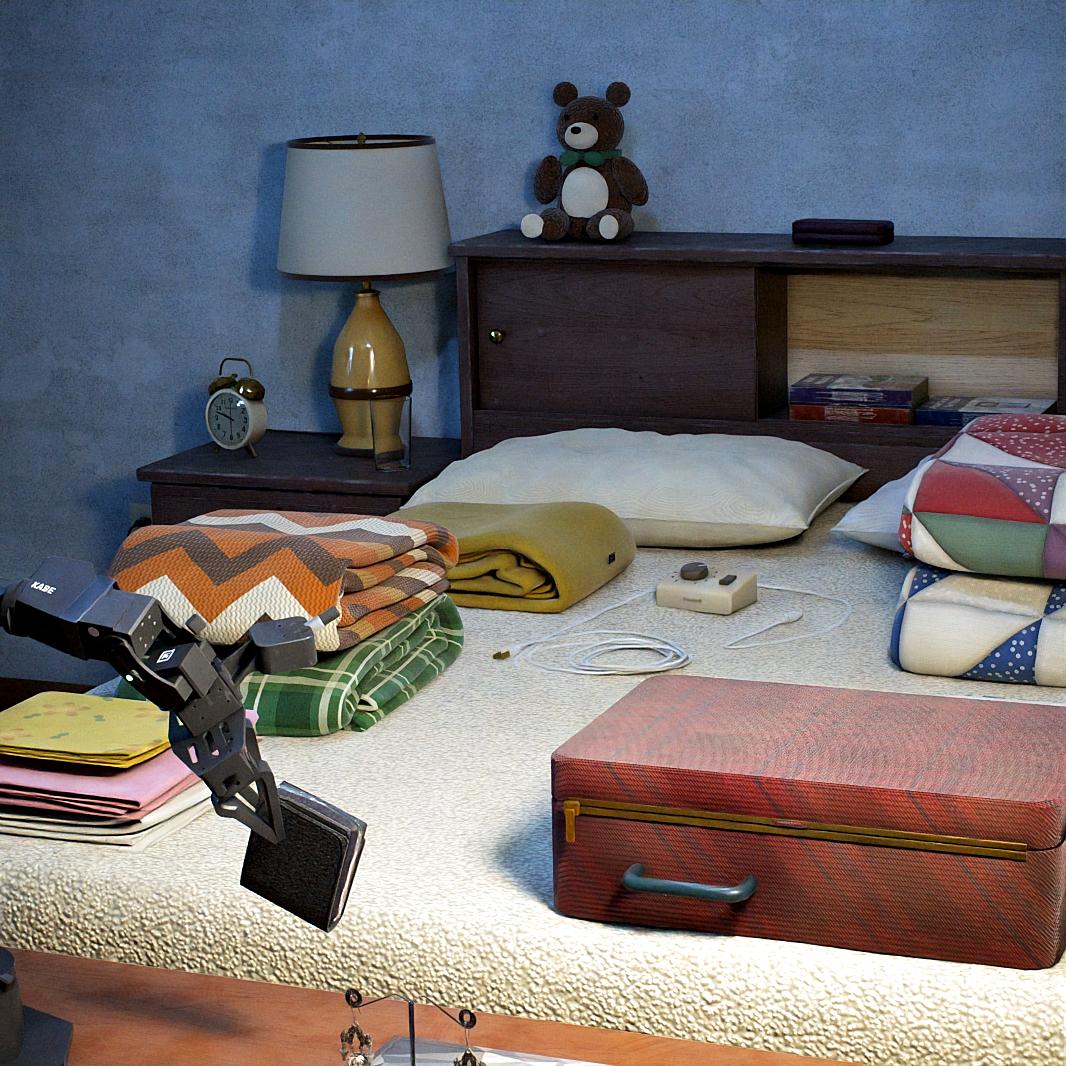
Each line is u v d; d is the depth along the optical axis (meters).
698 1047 2.131
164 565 2.905
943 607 3.037
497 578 3.452
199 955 2.409
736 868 2.243
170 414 4.813
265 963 2.382
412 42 4.478
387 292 4.595
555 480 3.779
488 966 2.301
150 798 2.506
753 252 4.055
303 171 4.292
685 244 4.145
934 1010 2.154
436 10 4.449
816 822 2.206
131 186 4.743
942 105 4.159
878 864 2.193
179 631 2.005
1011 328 4.166
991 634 3.004
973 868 2.162
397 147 4.267
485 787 2.695
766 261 4.051
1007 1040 2.130
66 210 4.805
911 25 4.151
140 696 2.910
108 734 2.631
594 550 3.510
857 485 4.088
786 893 2.230
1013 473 3.063
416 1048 2.140
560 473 3.787
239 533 2.933
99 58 4.713
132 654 1.961
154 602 1.983
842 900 2.212
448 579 3.462
